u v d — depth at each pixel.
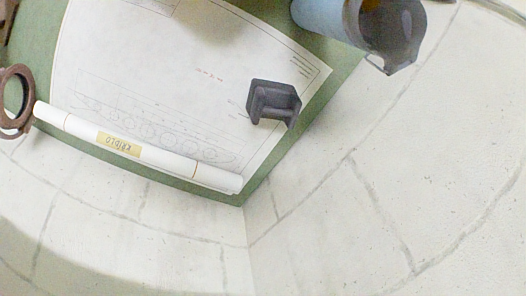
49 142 0.331
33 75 0.222
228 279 0.434
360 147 0.349
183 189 0.549
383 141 0.309
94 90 0.319
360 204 0.309
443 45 0.220
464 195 0.162
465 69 0.181
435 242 0.178
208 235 0.501
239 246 0.531
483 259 0.104
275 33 0.335
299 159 0.493
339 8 0.157
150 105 0.378
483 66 0.147
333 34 0.205
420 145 0.244
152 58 0.318
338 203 0.350
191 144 0.460
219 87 0.387
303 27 0.301
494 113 0.134
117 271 0.288
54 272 0.177
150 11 0.259
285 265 0.399
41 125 0.309
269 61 0.370
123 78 0.326
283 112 0.361
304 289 0.329
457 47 0.192
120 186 0.433
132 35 0.278
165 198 0.503
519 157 0.089
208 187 0.557
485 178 0.138
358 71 0.408
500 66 0.115
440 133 0.217
